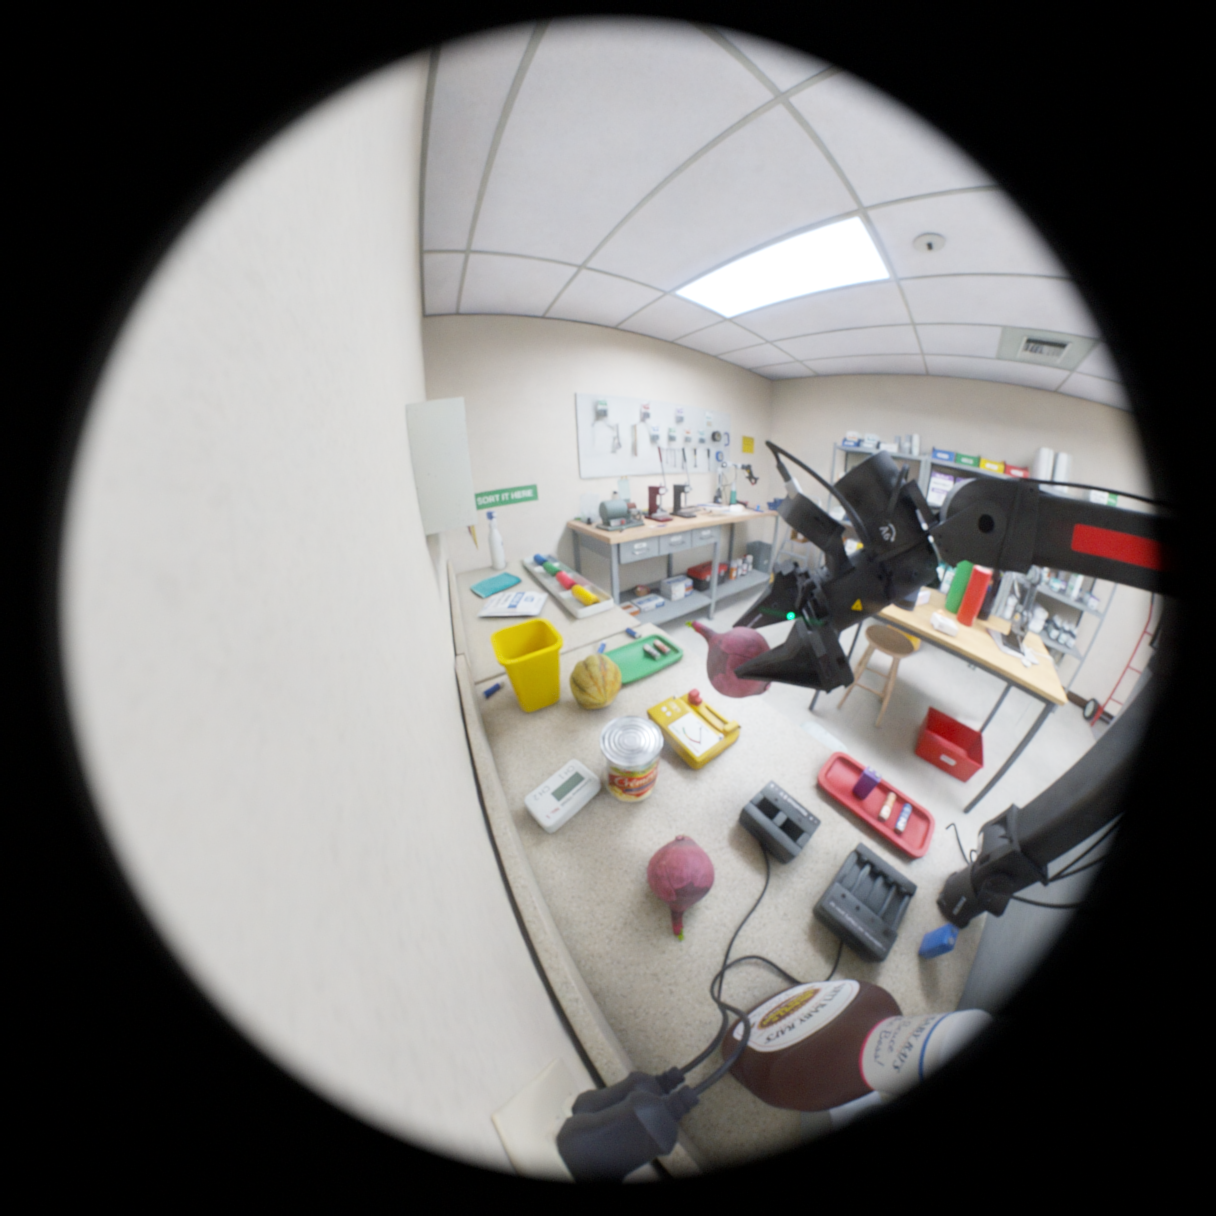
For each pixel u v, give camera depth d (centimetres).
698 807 34.2
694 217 68.9
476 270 95.9
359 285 12.4
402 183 17.6
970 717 111.7
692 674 59.6
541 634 57.0
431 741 20.1
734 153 34.5
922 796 85.9
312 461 8.9
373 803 8.1
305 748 5.5
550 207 63.5
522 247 86.1
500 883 20.3
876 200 31.3
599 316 167.2
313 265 5.5
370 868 5.9
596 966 18.0
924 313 77.9
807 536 19.1
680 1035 11.3
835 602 20.3
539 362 174.0
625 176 50.0
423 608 35.2
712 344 212.5
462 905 10.8
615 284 126.3
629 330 192.9
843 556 20.4
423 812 12.6
